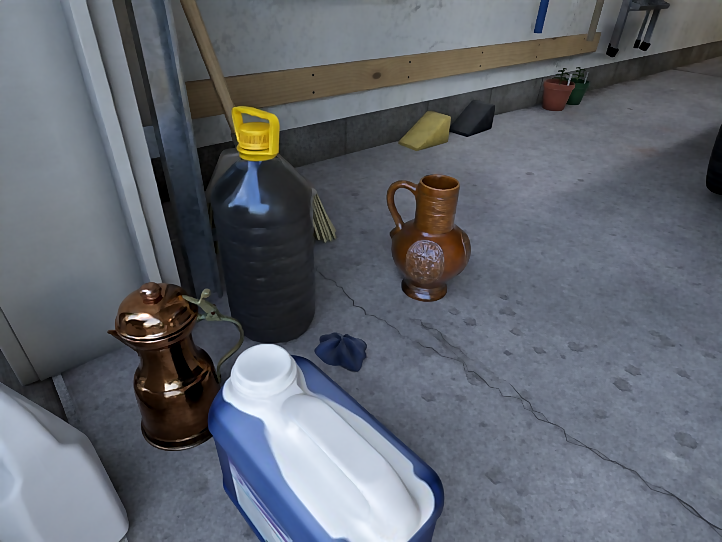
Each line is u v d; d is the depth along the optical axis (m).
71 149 0.596
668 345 0.829
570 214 1.257
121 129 0.596
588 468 0.620
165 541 0.525
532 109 2.165
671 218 1.257
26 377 0.698
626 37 2.533
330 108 1.447
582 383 0.746
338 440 0.417
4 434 0.377
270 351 0.508
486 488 0.591
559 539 0.542
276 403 0.470
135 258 0.723
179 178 0.753
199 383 0.597
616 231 1.184
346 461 0.400
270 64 1.249
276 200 0.642
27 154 0.568
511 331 0.847
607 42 2.418
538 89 2.198
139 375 0.588
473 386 0.733
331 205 1.254
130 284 0.737
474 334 0.837
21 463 0.381
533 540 0.540
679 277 1.015
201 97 1.150
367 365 0.764
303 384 0.510
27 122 0.553
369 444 0.415
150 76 0.655
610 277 1.006
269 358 0.500
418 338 0.823
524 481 0.601
